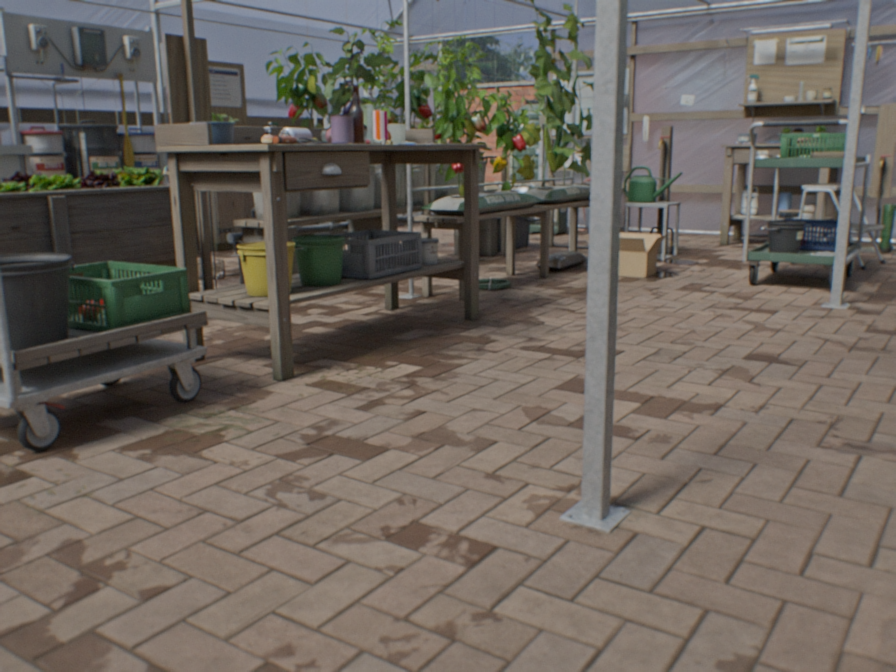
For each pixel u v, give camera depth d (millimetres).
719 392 2777
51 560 1676
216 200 6750
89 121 6090
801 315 4026
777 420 2484
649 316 4045
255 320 3000
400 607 1489
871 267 5600
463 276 3983
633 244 5210
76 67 5888
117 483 2062
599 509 1810
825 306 4226
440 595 1527
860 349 3346
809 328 3742
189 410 2651
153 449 2299
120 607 1499
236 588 1564
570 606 1487
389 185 4126
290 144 2822
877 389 2788
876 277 5166
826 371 3019
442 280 5233
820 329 3712
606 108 1625
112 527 1828
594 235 1691
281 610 1485
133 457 2249
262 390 2857
